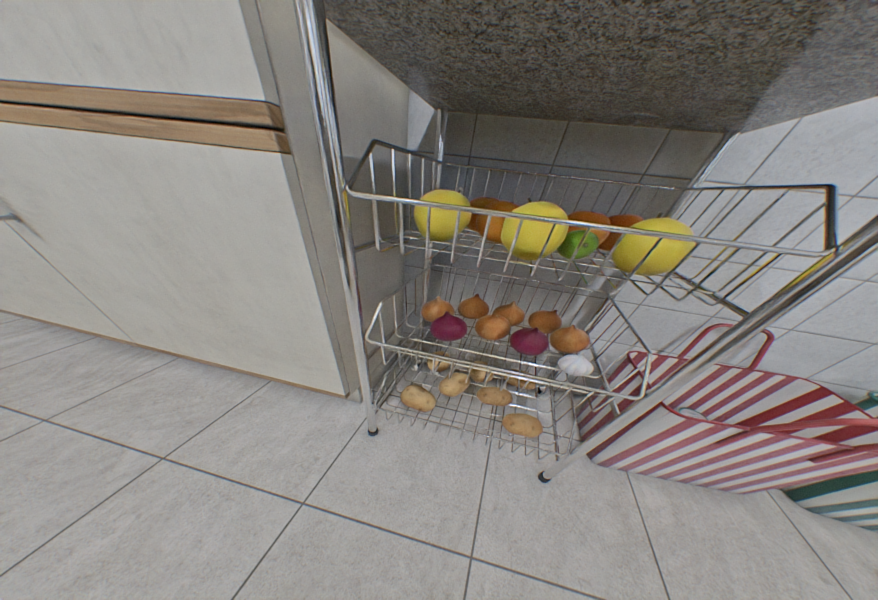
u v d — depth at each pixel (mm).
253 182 281
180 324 535
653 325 606
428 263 595
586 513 522
